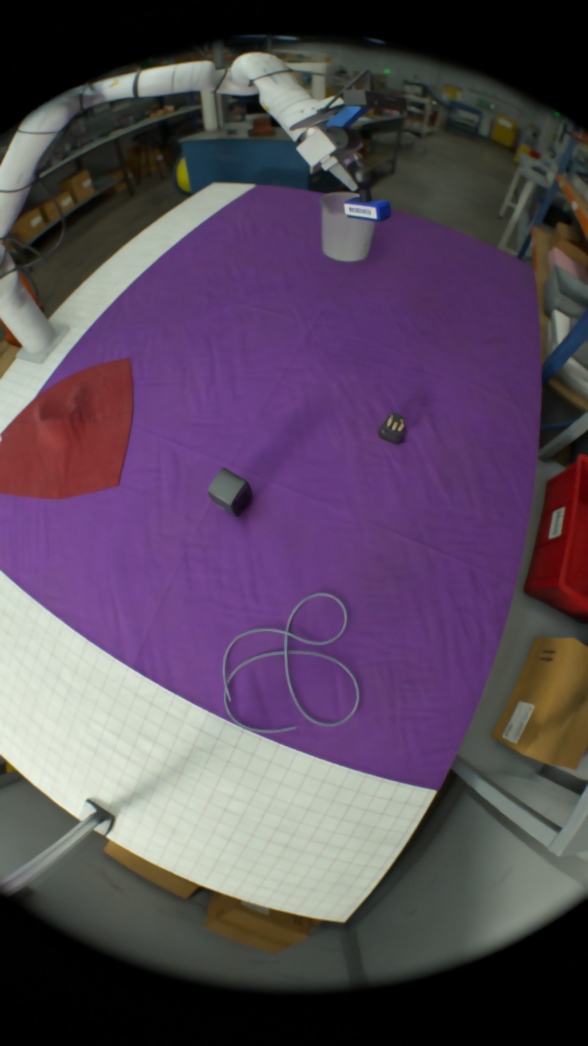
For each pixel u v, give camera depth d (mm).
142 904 552
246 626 510
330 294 723
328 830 408
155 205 2135
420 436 608
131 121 1542
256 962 408
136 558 539
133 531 552
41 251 2035
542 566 750
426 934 428
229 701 476
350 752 452
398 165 2533
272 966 397
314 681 486
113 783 422
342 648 501
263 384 638
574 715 551
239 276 746
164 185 2313
